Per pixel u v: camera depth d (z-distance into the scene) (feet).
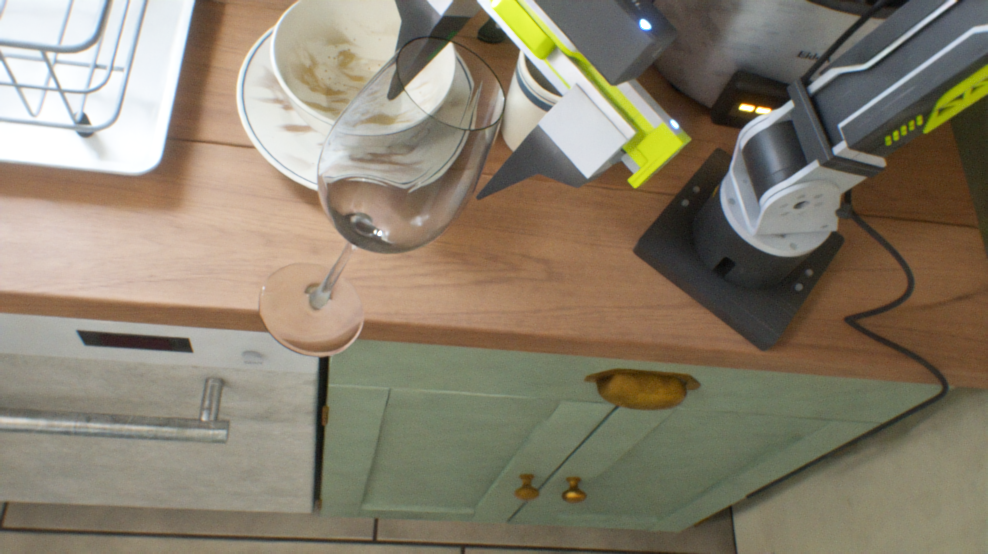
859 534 4.086
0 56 2.008
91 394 2.946
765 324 2.438
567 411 3.051
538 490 3.785
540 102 2.357
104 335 2.463
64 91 2.120
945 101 1.824
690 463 3.740
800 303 2.491
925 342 2.572
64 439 3.402
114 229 2.260
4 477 3.918
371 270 2.342
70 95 2.398
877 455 4.005
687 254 2.496
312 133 2.476
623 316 2.423
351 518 4.941
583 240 2.512
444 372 2.721
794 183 2.078
